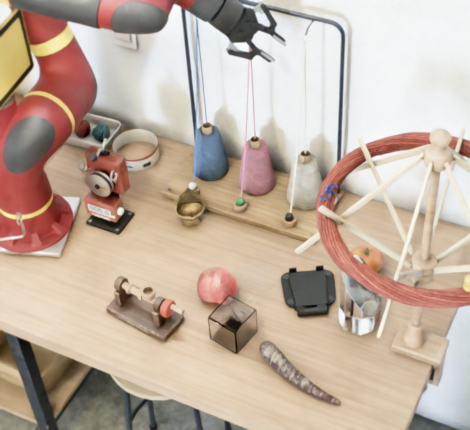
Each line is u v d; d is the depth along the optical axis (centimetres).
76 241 239.6
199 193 246.6
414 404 201.8
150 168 257.2
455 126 218.0
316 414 201.2
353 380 206.7
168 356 213.5
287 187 246.9
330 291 223.3
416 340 208.2
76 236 240.8
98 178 231.2
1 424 304.4
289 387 206.3
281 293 224.7
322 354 211.9
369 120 228.5
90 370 296.9
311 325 217.7
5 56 209.5
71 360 294.6
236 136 253.0
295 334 216.1
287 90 234.0
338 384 206.2
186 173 252.5
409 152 180.2
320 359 211.0
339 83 220.1
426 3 200.0
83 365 294.5
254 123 234.1
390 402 202.4
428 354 207.8
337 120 233.1
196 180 250.4
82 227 242.9
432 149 171.2
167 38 240.6
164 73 249.5
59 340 218.1
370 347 212.6
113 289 228.0
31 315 223.6
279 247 234.9
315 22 216.4
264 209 241.8
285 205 242.4
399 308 219.9
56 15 192.3
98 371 316.9
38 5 191.2
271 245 235.5
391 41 210.4
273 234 238.0
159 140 265.0
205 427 300.0
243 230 239.5
